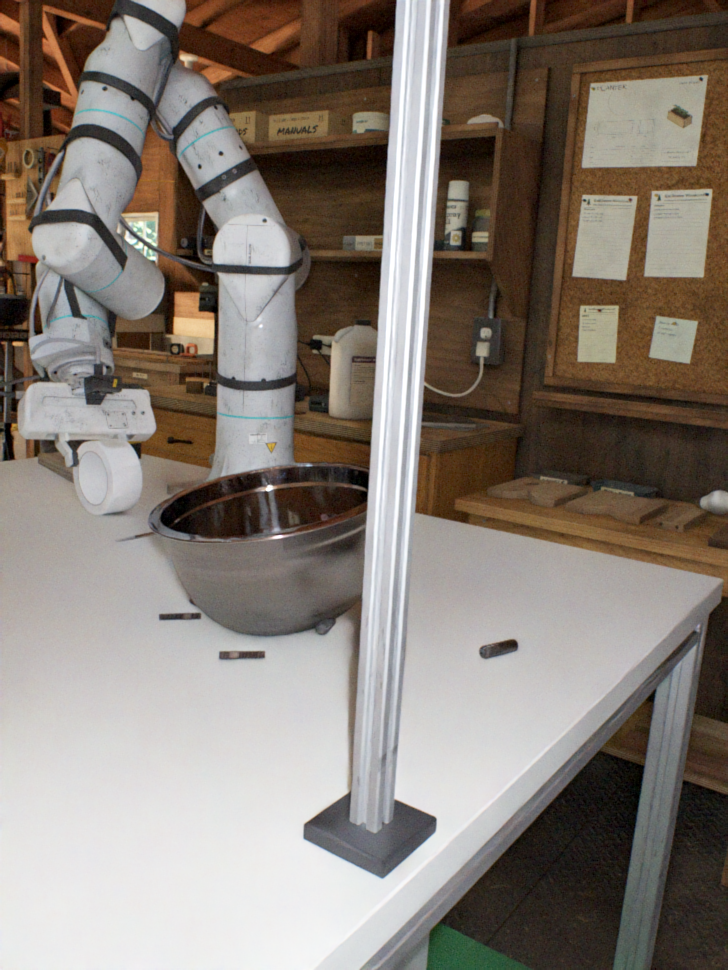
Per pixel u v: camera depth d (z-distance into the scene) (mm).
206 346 6556
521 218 2239
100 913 437
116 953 411
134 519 1216
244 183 1321
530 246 2308
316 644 808
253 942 424
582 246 2239
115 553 1053
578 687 745
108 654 758
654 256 2133
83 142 1176
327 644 810
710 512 2079
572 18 6272
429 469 2095
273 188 2829
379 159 2535
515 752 628
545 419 2384
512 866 1888
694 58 2003
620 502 2045
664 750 1121
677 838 2019
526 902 1771
